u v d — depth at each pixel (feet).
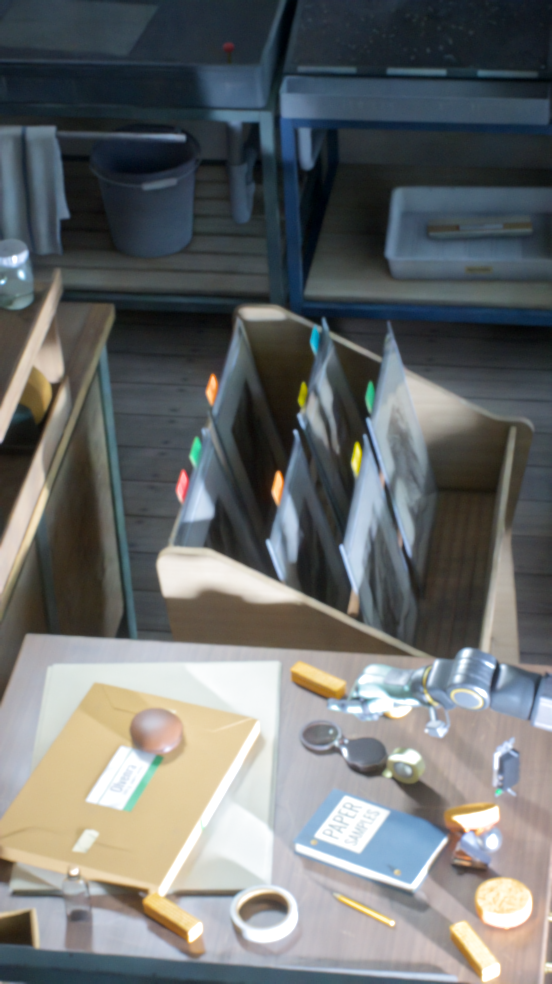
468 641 14.954
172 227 20.604
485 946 11.336
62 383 15.023
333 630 13.727
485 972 11.240
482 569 15.517
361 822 12.038
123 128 20.866
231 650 13.271
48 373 15.018
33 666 13.248
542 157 21.897
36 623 14.936
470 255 20.509
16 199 19.719
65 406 15.056
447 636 15.003
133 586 18.516
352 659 13.159
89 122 22.391
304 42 19.340
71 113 19.356
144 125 20.888
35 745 12.706
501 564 16.519
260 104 19.093
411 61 19.073
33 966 7.969
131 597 17.582
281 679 13.056
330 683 12.885
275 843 12.064
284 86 19.104
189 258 20.716
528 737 12.590
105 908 11.767
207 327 21.406
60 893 11.860
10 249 14.392
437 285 20.177
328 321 21.382
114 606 17.149
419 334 21.140
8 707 12.987
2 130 19.361
